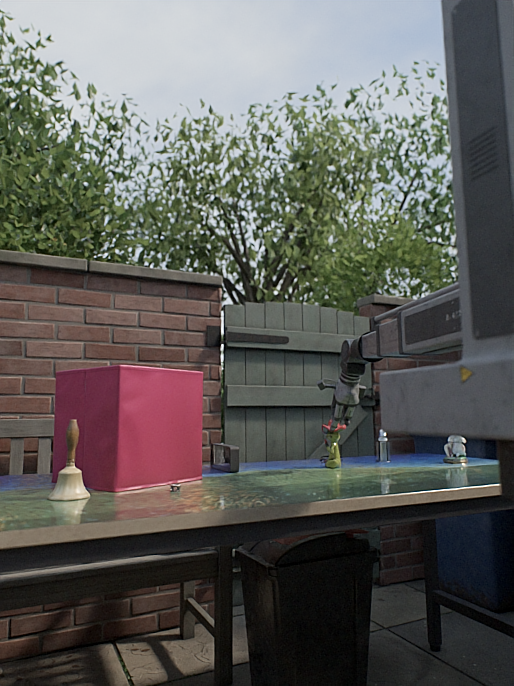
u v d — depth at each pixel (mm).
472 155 615
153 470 1169
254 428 2384
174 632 2063
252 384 2408
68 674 1738
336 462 1512
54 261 2055
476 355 596
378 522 1029
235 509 894
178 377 1256
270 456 2402
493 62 591
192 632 2013
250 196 6362
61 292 2076
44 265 2037
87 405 1188
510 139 566
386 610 2276
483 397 573
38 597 1462
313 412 2538
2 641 1837
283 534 937
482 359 580
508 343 556
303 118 4865
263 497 1011
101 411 1144
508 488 574
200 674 1742
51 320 2048
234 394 2335
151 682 1682
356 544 1647
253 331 2419
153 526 830
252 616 1614
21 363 1979
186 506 920
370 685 1654
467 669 1752
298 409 2502
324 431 1587
